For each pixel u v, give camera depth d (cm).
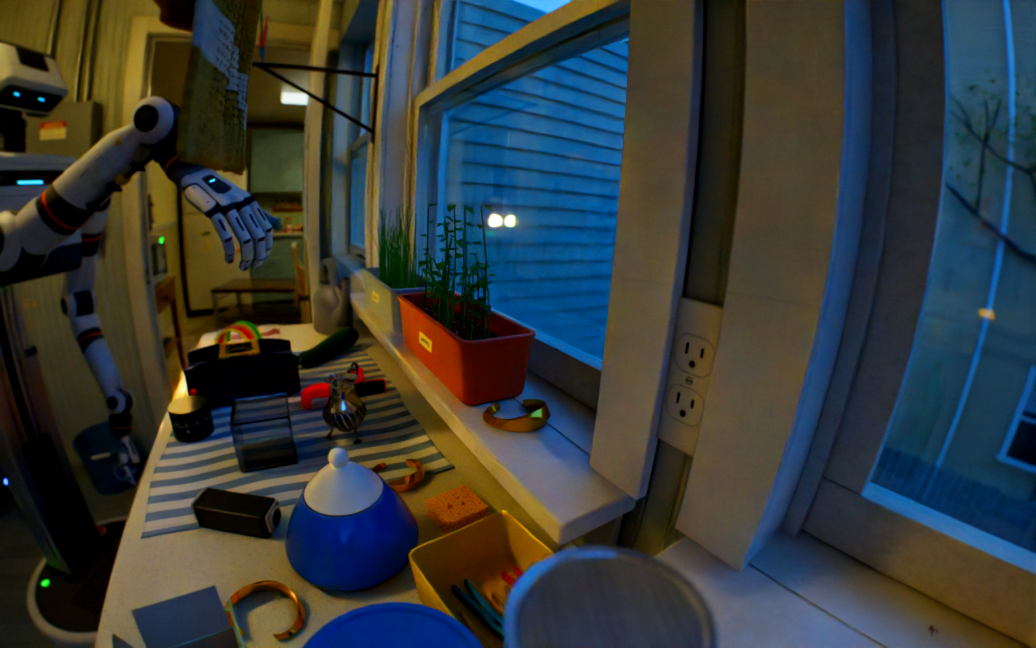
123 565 26.8
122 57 115.6
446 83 76.4
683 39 24.4
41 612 50.4
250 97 314.6
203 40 14.2
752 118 21.4
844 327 23.6
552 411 47.2
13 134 45.2
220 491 37.5
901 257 21.0
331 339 88.0
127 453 78.9
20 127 46.5
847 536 23.9
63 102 100.1
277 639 25.4
